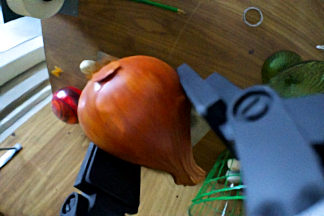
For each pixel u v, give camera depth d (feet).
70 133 1.755
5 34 2.598
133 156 0.194
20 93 2.030
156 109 0.173
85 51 1.304
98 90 0.183
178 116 0.184
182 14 0.811
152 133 0.177
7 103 1.864
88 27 1.141
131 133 0.175
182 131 0.195
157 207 1.329
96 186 0.189
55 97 1.436
